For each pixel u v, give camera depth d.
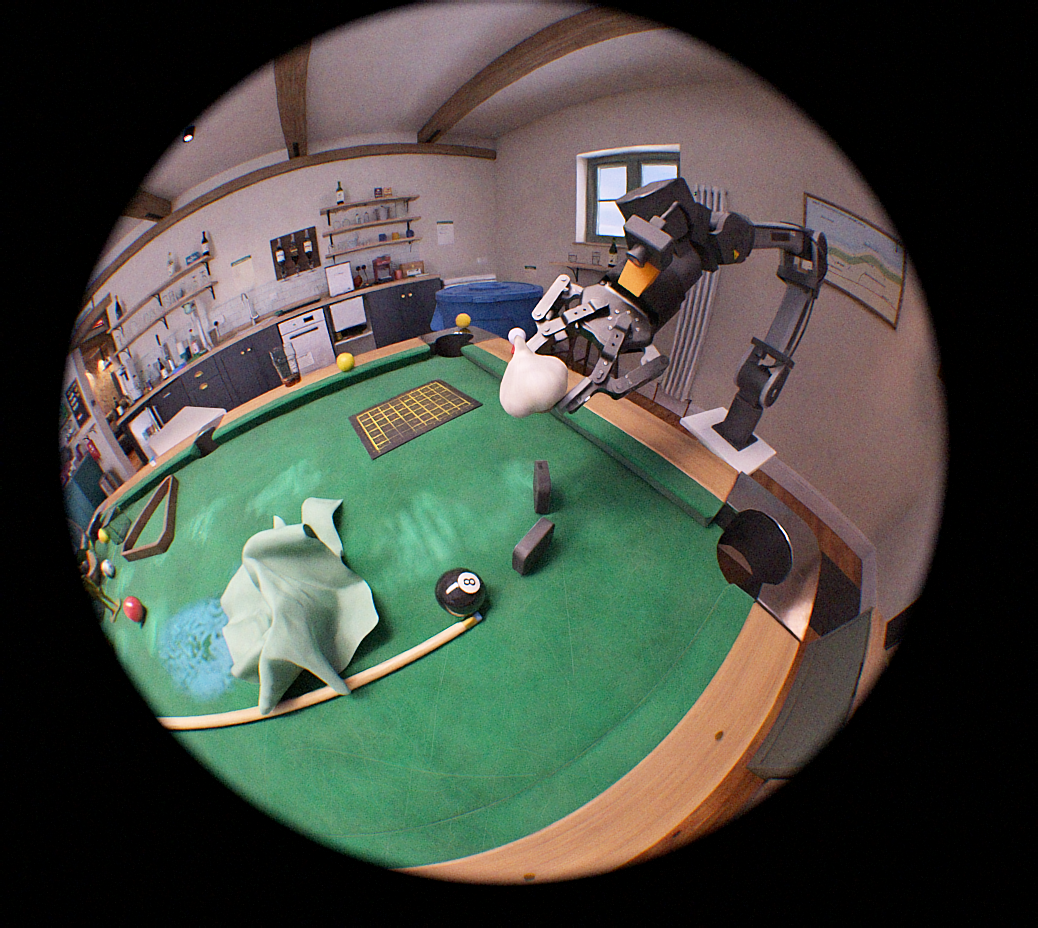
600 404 0.459
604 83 0.620
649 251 0.141
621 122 0.919
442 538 0.306
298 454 0.426
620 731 0.107
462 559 0.284
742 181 0.636
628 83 0.541
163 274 0.696
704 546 0.269
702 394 1.661
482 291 1.398
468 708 0.156
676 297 0.186
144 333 0.780
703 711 0.099
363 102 0.702
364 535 0.303
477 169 2.118
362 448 0.439
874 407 0.468
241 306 1.581
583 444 0.436
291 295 1.898
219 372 1.395
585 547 0.291
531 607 0.239
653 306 0.187
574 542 0.298
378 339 2.266
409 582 0.259
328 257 1.865
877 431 0.465
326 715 0.123
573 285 0.231
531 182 1.956
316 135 0.906
